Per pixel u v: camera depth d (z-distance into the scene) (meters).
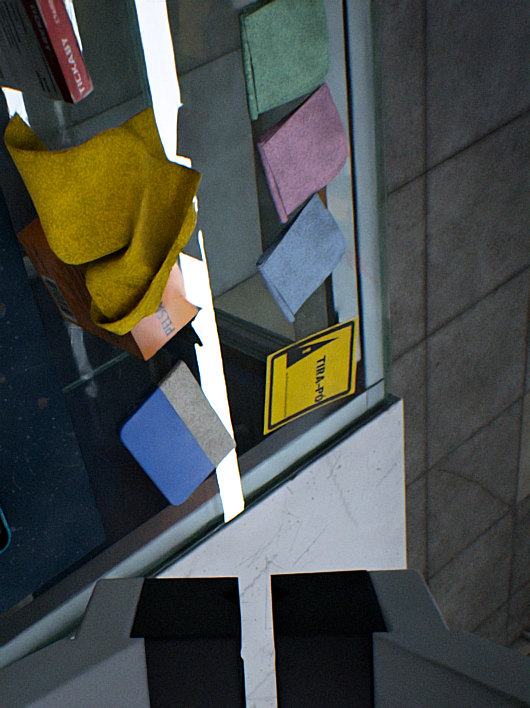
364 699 0.082
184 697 0.085
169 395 0.580
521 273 2.608
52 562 0.579
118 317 0.510
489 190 2.366
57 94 0.609
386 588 0.089
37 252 0.721
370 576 0.092
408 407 2.532
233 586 0.093
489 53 2.158
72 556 0.587
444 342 2.513
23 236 0.725
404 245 2.247
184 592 0.093
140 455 0.588
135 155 0.464
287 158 0.560
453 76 2.115
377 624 0.082
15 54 0.618
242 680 0.097
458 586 3.134
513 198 2.443
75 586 0.626
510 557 3.290
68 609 0.621
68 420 0.542
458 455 2.794
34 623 0.608
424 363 2.495
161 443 0.594
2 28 0.610
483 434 2.834
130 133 0.461
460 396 2.670
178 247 0.525
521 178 2.429
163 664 0.084
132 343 0.705
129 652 0.082
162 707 0.085
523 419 2.949
